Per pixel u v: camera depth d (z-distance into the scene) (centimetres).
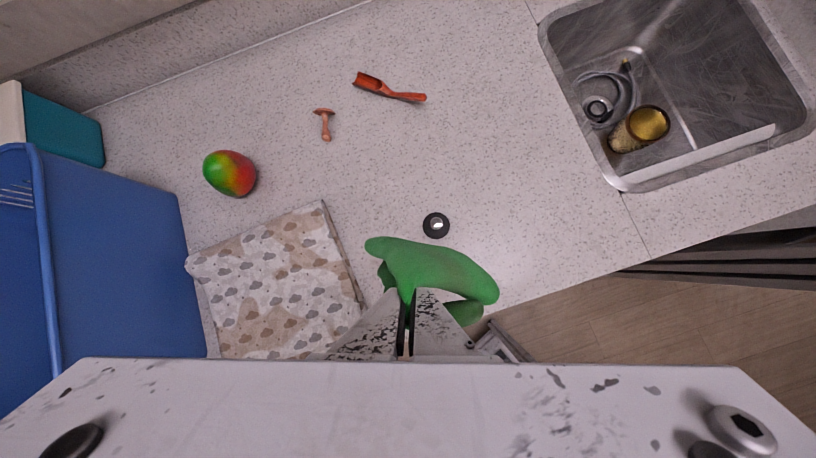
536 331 122.6
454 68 45.4
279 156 46.0
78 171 32.9
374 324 8.7
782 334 113.6
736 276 56.8
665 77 57.2
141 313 34.6
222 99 48.7
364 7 48.7
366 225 42.9
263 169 45.9
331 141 45.5
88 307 29.5
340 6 48.1
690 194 39.2
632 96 58.0
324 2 46.5
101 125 50.3
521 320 123.8
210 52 48.2
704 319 117.1
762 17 41.9
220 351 41.3
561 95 43.1
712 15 46.2
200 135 48.0
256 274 42.6
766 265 50.6
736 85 46.3
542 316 123.3
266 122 47.2
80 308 28.8
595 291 122.7
